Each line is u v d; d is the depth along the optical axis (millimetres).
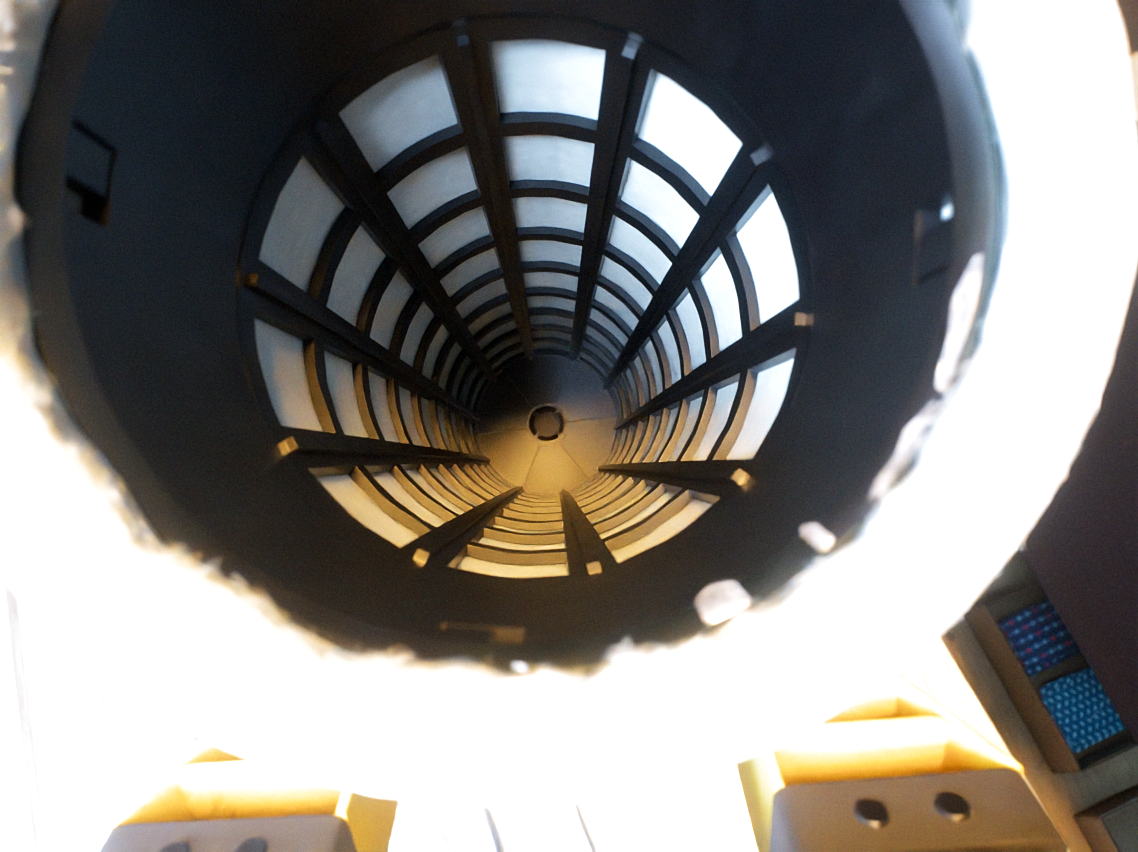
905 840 102
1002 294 68
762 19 99
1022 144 68
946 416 67
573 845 527
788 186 121
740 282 158
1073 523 707
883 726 121
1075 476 727
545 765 61
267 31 99
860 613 62
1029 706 1055
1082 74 63
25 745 561
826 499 78
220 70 96
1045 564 691
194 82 93
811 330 119
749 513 99
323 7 103
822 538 73
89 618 60
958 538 62
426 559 121
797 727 62
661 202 181
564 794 62
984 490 62
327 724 61
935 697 564
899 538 63
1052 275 64
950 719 121
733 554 86
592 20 120
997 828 102
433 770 61
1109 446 739
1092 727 1044
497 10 119
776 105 111
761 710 61
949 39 75
